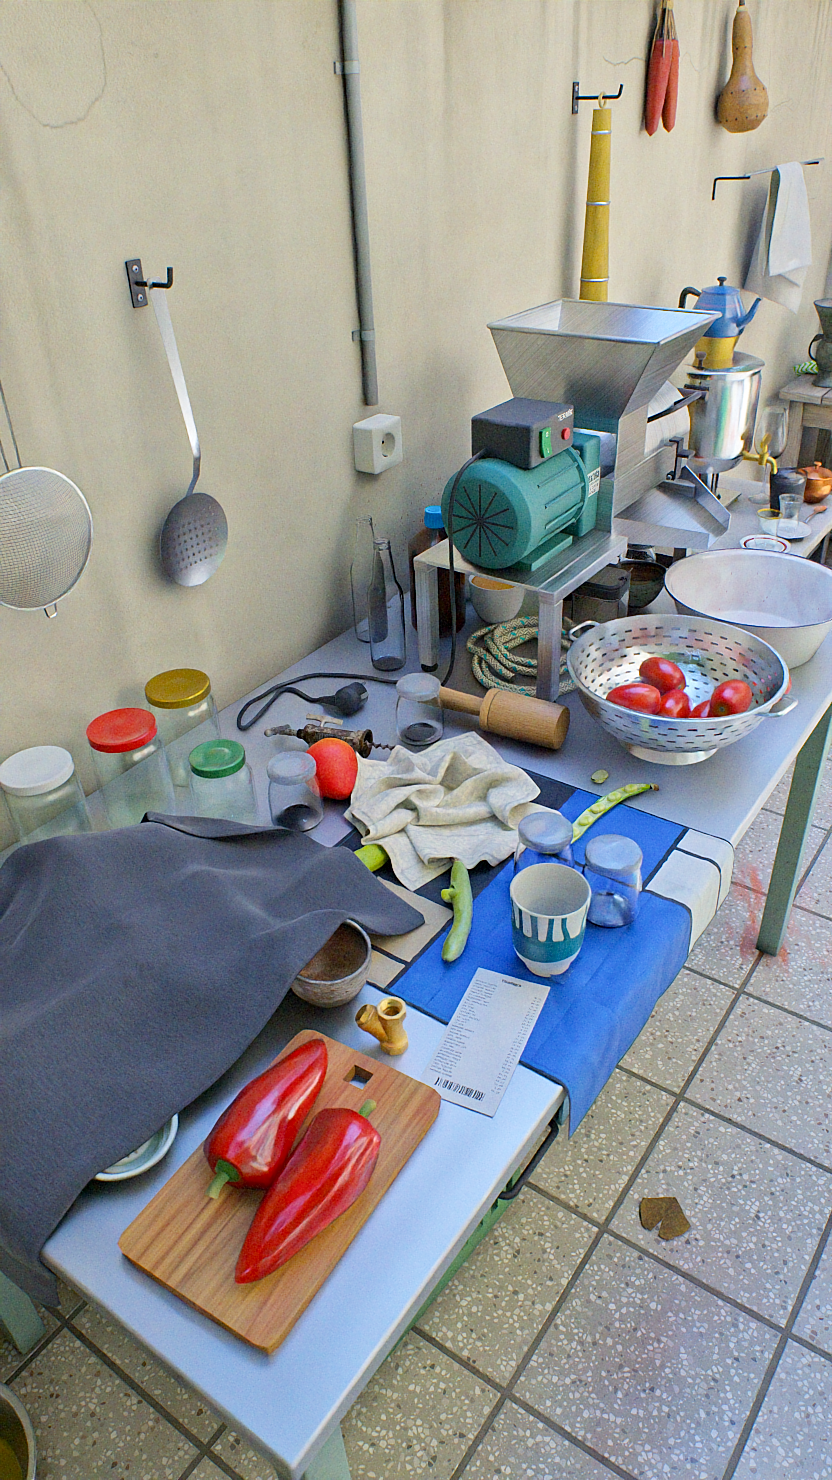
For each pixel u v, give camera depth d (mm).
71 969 970
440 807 1257
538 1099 899
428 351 1663
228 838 1215
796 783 1814
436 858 1171
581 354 1403
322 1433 682
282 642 1580
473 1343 1432
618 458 1454
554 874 1018
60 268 1072
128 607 1300
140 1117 865
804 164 2735
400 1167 841
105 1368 1418
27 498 1058
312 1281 752
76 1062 898
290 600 1565
